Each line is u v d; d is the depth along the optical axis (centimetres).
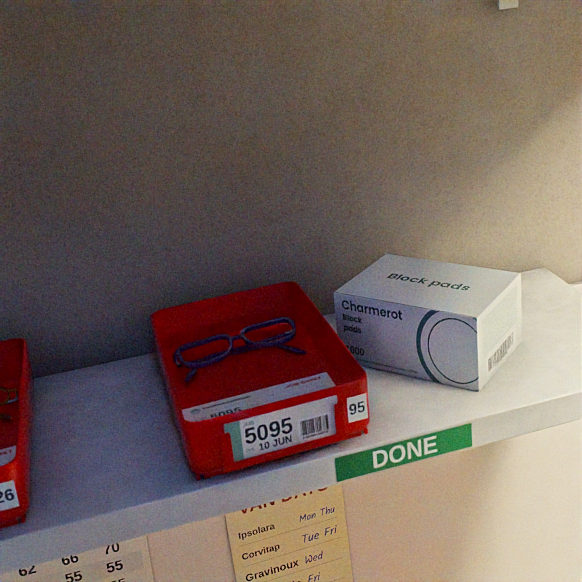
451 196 102.4
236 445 73.5
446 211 102.8
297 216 97.6
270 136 94.0
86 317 94.0
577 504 121.0
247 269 97.7
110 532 71.6
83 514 71.2
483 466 114.3
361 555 112.8
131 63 87.7
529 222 106.5
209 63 89.9
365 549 112.7
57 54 85.5
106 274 93.3
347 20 92.8
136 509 71.7
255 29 90.3
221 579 107.7
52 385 92.2
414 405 81.8
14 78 85.0
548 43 100.3
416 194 101.0
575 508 121.1
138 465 77.0
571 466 118.7
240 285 98.0
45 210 89.5
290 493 75.5
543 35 99.8
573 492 120.1
